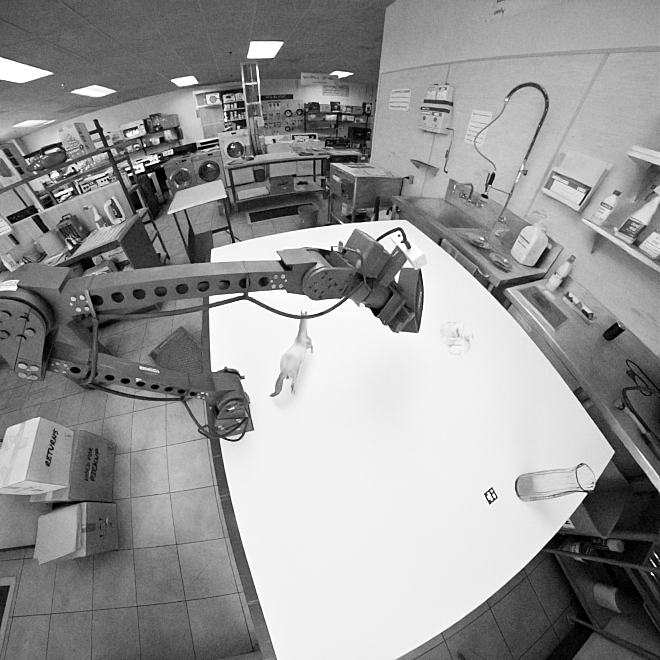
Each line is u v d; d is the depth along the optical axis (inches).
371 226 51.29
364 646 10.30
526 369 27.30
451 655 22.89
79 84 73.22
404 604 12.32
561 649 19.19
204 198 61.13
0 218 41.17
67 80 63.64
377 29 66.15
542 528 14.65
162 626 24.89
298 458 21.13
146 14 39.71
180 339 73.43
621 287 28.53
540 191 39.43
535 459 19.40
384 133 87.90
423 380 26.61
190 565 34.01
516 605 26.82
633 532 17.36
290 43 86.22
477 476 19.19
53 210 50.82
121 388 60.48
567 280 39.84
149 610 26.34
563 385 25.30
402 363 28.10
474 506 17.30
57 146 36.80
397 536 16.30
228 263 11.08
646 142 17.30
